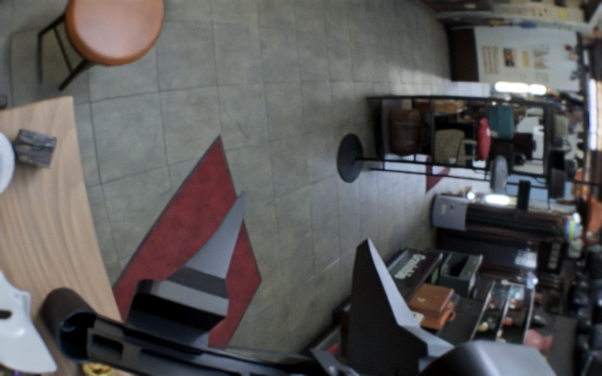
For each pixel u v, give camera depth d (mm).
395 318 163
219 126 1737
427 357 140
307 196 2362
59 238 433
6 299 346
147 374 105
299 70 2144
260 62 1884
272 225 2133
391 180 3374
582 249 3017
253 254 2037
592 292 3111
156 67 1413
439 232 4905
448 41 4728
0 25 823
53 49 1033
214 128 1716
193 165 1651
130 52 886
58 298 403
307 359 132
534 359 63
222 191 1802
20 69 945
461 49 4638
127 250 1429
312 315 2600
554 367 2083
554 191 1544
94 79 1202
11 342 314
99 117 1252
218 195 1785
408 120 2784
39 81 1020
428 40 3991
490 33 4237
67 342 406
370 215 3107
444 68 4588
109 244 1358
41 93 1038
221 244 143
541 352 2316
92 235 476
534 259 3969
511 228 3837
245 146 1892
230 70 1734
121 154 1356
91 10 755
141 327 107
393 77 3209
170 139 1533
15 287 378
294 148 2201
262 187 2029
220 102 1720
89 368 457
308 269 2477
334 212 2640
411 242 4059
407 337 153
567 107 4011
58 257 433
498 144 2270
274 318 2257
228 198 1839
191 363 118
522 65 4077
